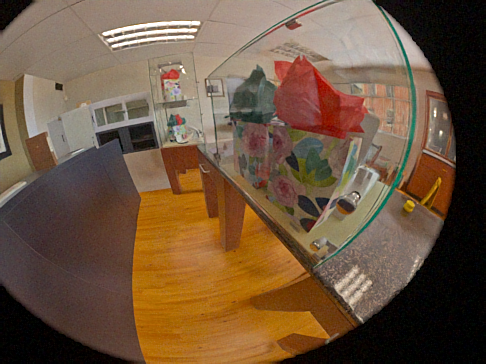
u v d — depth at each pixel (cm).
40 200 28.5
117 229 85.4
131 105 197.3
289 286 17.1
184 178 234.9
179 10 58.7
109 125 150.8
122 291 41.6
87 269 32.9
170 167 167.0
